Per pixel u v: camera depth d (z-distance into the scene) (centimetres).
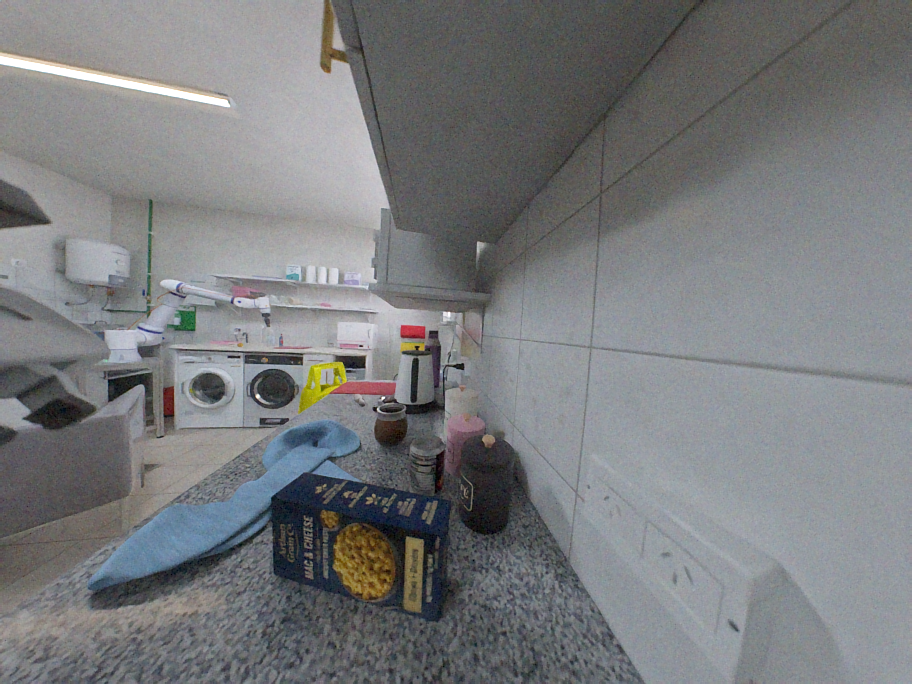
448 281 68.7
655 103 18.6
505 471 30.0
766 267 12.0
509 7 16.3
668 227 17.5
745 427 12.6
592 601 22.3
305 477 25.8
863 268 9.0
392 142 30.1
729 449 13.2
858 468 8.9
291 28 87.0
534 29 17.5
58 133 141.3
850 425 9.2
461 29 17.8
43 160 167.9
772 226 11.8
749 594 10.2
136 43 92.1
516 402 45.3
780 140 11.5
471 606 21.5
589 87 21.6
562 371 30.8
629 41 17.7
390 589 20.5
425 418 69.5
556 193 34.1
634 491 16.5
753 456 12.1
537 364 37.8
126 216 223.7
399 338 294.1
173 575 22.0
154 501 119.9
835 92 9.8
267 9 81.3
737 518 12.6
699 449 14.7
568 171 31.2
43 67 99.0
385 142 30.1
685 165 16.3
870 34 8.8
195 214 237.4
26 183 169.1
